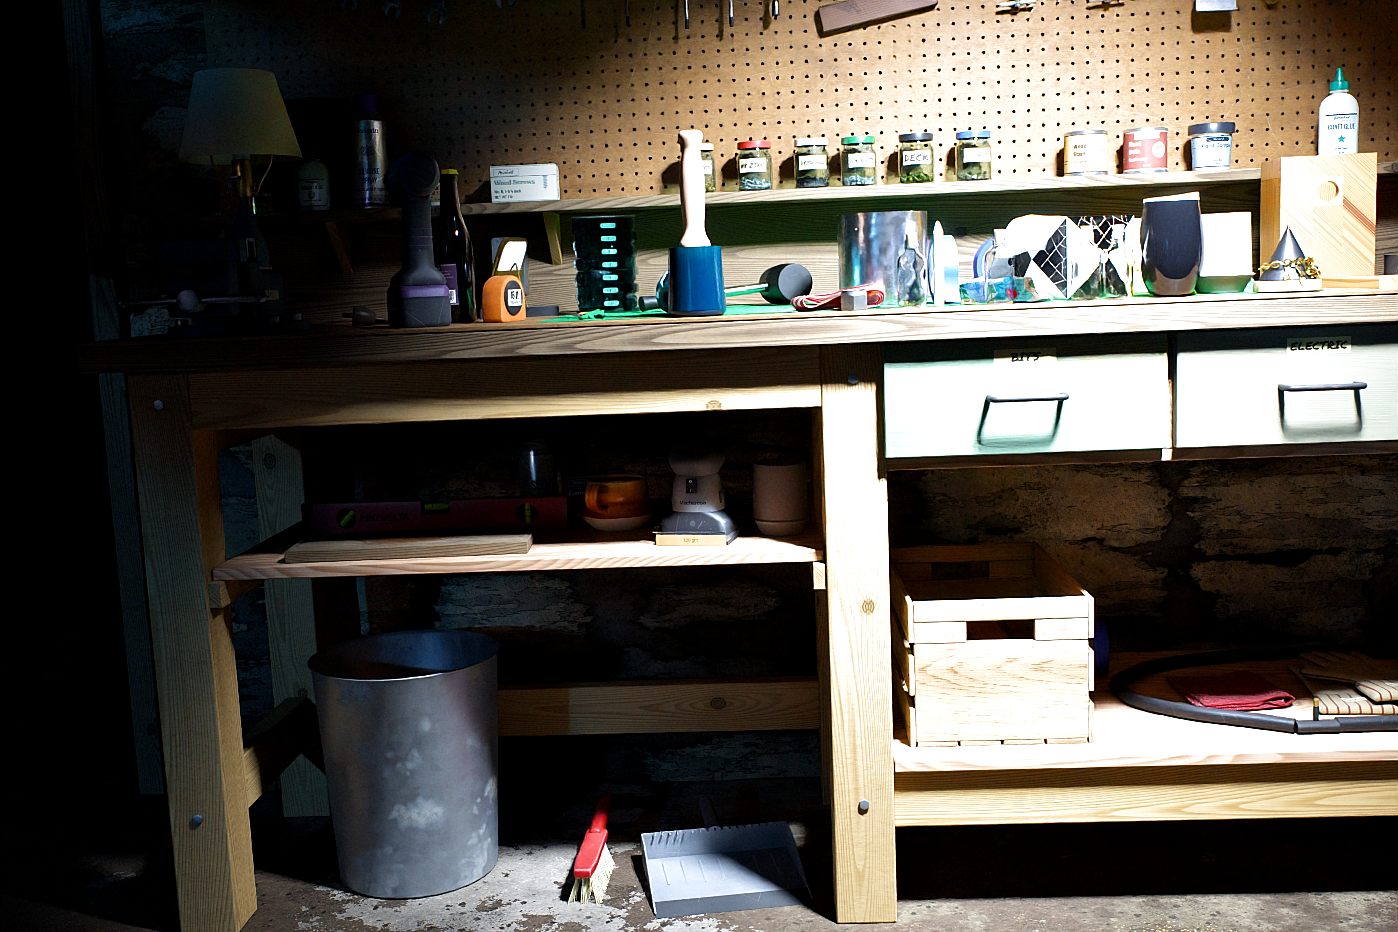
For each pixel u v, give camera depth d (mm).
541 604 2685
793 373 1988
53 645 3988
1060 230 1987
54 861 2456
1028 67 2451
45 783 2854
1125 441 1961
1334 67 2427
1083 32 2438
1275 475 2590
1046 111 2459
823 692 2533
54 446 5715
